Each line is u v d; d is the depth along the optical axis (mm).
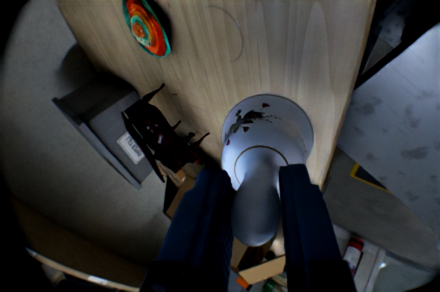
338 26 160
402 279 2298
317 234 58
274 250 796
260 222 80
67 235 640
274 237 614
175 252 59
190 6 234
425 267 1844
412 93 312
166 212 466
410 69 292
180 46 294
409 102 324
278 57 213
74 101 478
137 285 759
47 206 631
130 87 505
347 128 435
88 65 613
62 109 444
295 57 202
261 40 211
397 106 341
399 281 2380
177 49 303
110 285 607
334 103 210
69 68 571
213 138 433
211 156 508
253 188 93
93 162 733
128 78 491
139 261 1133
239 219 83
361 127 413
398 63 298
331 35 168
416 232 1607
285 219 70
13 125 488
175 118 481
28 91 499
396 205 1553
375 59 991
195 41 269
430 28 244
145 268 1102
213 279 65
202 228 66
